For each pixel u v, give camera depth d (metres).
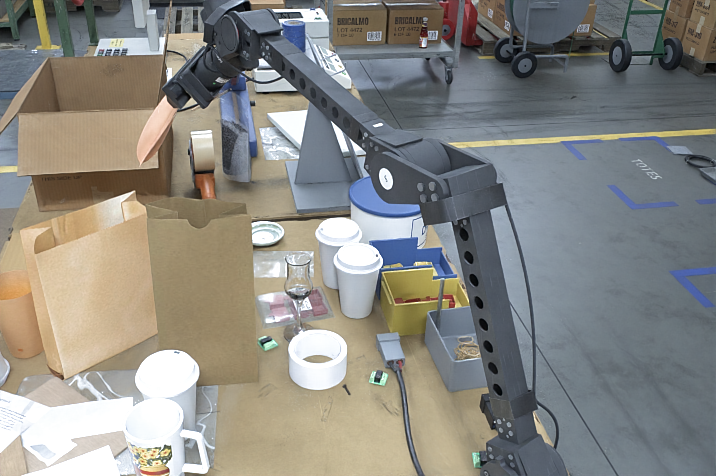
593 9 5.819
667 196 3.748
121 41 2.767
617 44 5.442
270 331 1.322
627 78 5.389
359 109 0.919
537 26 5.246
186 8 6.294
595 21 6.819
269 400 1.170
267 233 1.603
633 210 3.605
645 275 3.102
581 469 2.178
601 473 2.167
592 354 2.640
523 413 0.819
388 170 0.830
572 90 5.120
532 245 3.286
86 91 1.936
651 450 2.251
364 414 1.149
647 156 4.177
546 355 2.627
